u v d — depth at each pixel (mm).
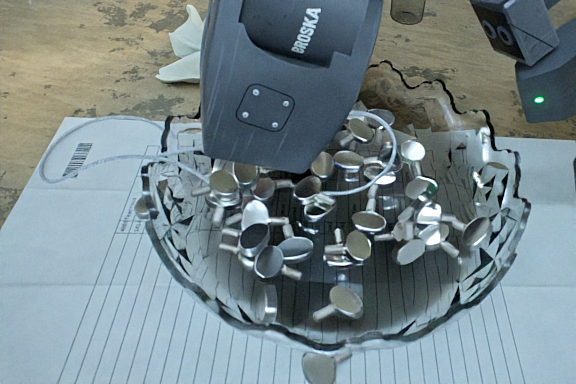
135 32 468
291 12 241
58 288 288
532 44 281
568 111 347
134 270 302
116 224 322
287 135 279
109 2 497
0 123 370
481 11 293
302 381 270
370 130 383
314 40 254
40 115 380
